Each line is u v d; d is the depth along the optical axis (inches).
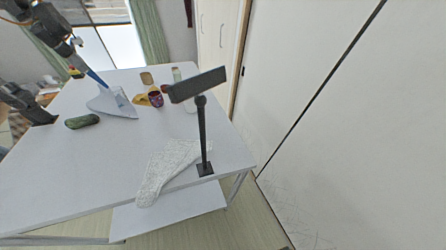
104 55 113.96
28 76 108.34
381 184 18.40
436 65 12.59
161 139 23.10
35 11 15.21
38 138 23.42
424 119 13.92
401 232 17.71
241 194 52.78
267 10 30.11
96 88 34.89
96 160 20.37
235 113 59.91
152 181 17.56
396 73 14.88
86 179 18.37
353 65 18.07
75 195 16.96
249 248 41.90
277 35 29.27
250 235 44.09
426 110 13.68
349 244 24.72
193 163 19.93
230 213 48.39
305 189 31.37
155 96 28.57
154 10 97.06
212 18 55.54
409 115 14.75
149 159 20.26
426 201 15.12
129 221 38.80
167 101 30.75
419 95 13.85
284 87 30.97
